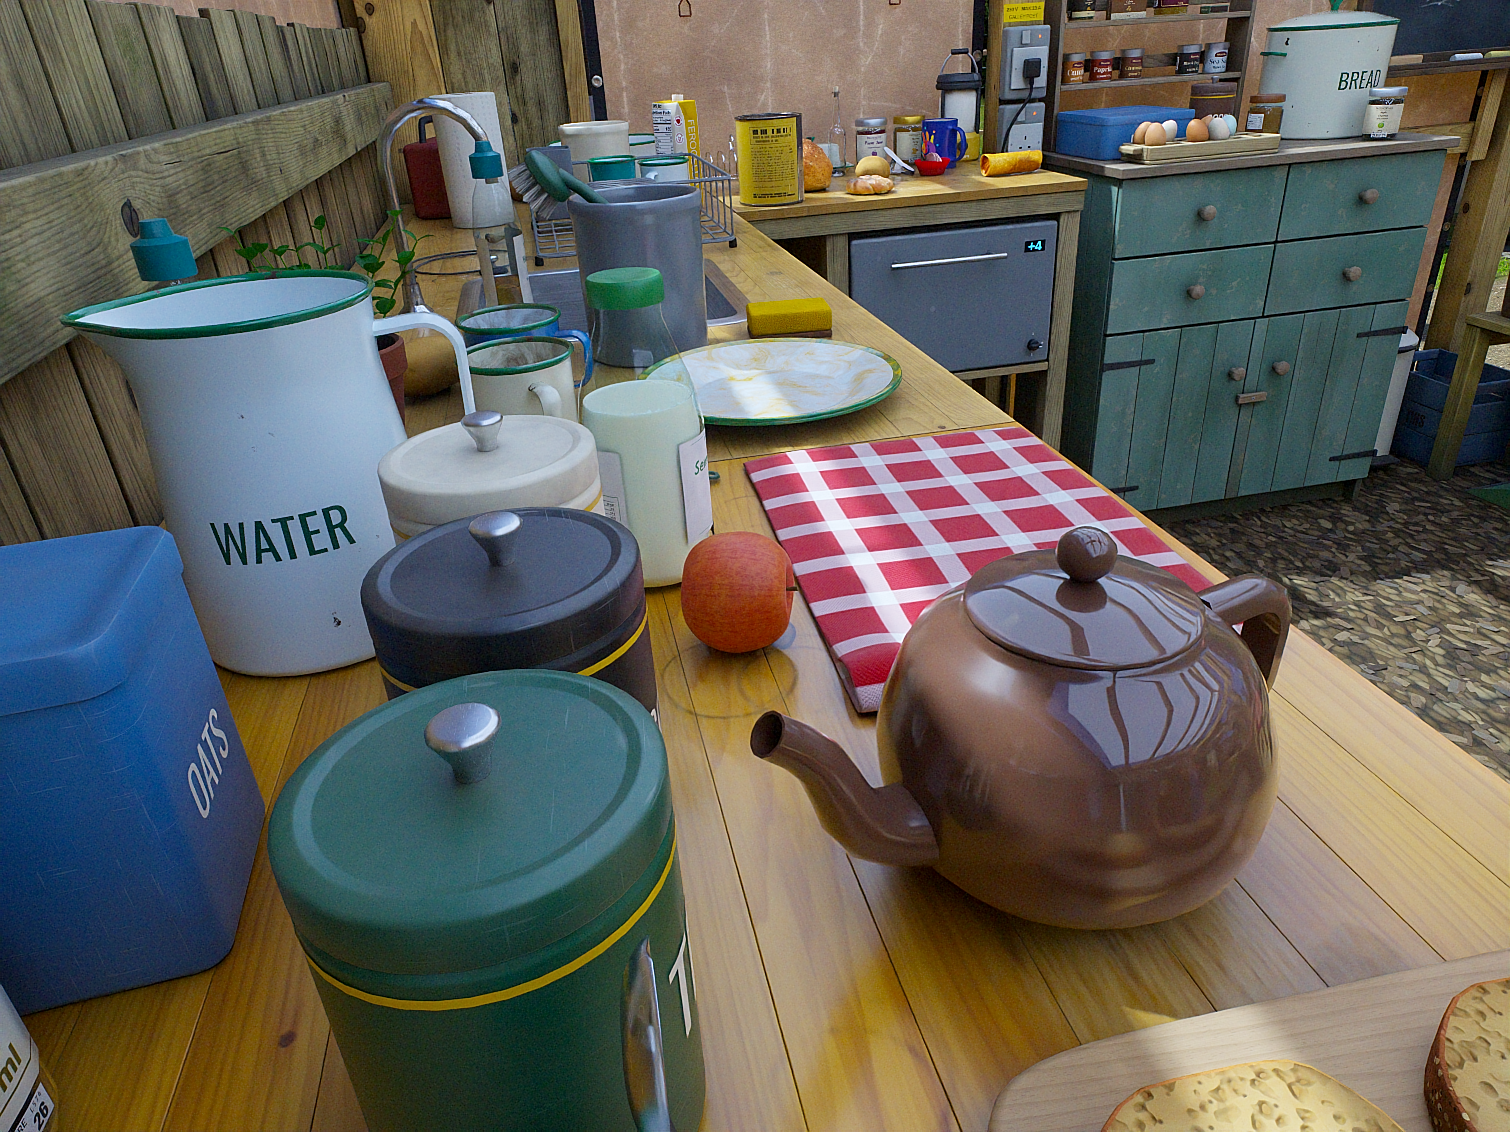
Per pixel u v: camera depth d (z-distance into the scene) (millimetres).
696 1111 302
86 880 340
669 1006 271
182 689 371
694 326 1030
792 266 1431
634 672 363
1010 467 730
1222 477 2559
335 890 223
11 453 568
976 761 330
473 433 455
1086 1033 329
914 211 1976
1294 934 359
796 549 637
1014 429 794
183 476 500
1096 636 328
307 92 1506
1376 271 2390
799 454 770
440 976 223
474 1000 226
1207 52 2472
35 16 678
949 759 337
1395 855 390
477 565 361
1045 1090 294
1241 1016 312
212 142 875
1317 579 2343
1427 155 2286
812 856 405
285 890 228
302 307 579
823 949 364
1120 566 362
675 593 604
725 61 2355
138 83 843
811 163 2046
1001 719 326
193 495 502
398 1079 241
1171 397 2426
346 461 517
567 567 356
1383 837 398
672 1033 275
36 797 323
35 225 548
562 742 267
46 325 543
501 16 2199
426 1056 234
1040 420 2272
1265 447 2547
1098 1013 335
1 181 531
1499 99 2740
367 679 539
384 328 535
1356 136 2368
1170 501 2557
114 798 330
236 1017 352
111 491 683
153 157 733
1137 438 2452
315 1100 323
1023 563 371
